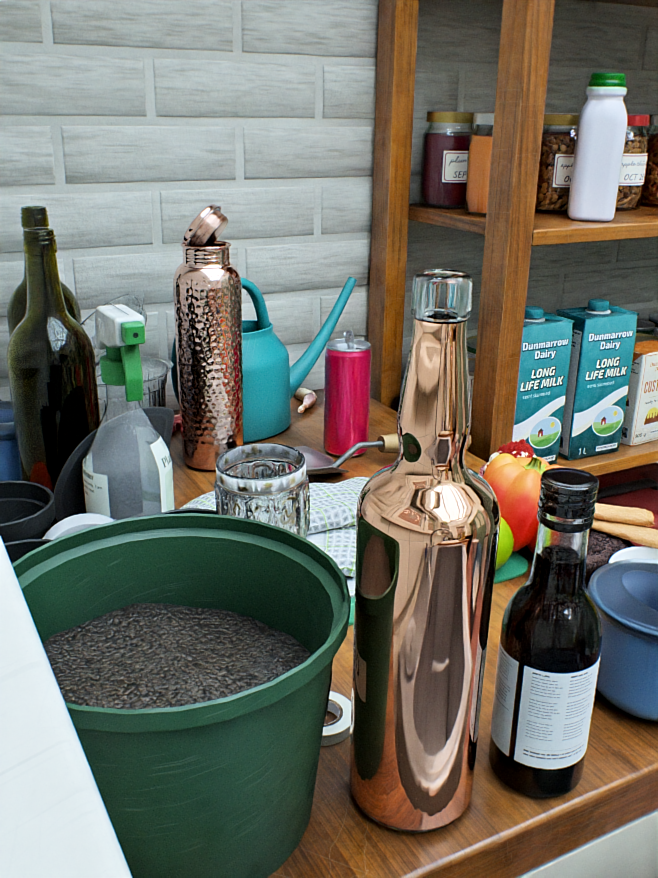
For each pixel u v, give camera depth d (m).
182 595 0.569
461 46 1.205
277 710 0.418
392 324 1.235
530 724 0.506
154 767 0.401
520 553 0.814
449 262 1.311
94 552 0.540
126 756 0.397
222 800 0.421
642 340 1.322
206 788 0.414
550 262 1.404
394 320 1.234
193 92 1.054
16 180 0.993
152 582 0.563
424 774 0.480
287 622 0.545
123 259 1.079
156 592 0.565
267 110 1.105
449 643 0.452
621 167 1.147
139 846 0.424
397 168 1.159
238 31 1.059
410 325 1.315
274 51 1.085
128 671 0.496
